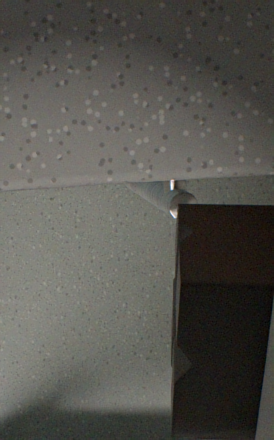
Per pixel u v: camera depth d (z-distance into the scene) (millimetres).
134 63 295
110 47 294
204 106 299
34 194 1196
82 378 1251
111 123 299
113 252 1217
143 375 1254
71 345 1241
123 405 1262
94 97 297
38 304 1227
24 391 1251
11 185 303
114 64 295
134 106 298
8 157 300
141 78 297
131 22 292
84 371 1249
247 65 297
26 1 289
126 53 295
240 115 300
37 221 1203
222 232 90
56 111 298
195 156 303
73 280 1222
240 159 304
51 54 294
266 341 86
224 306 84
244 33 295
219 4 292
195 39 294
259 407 91
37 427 1263
